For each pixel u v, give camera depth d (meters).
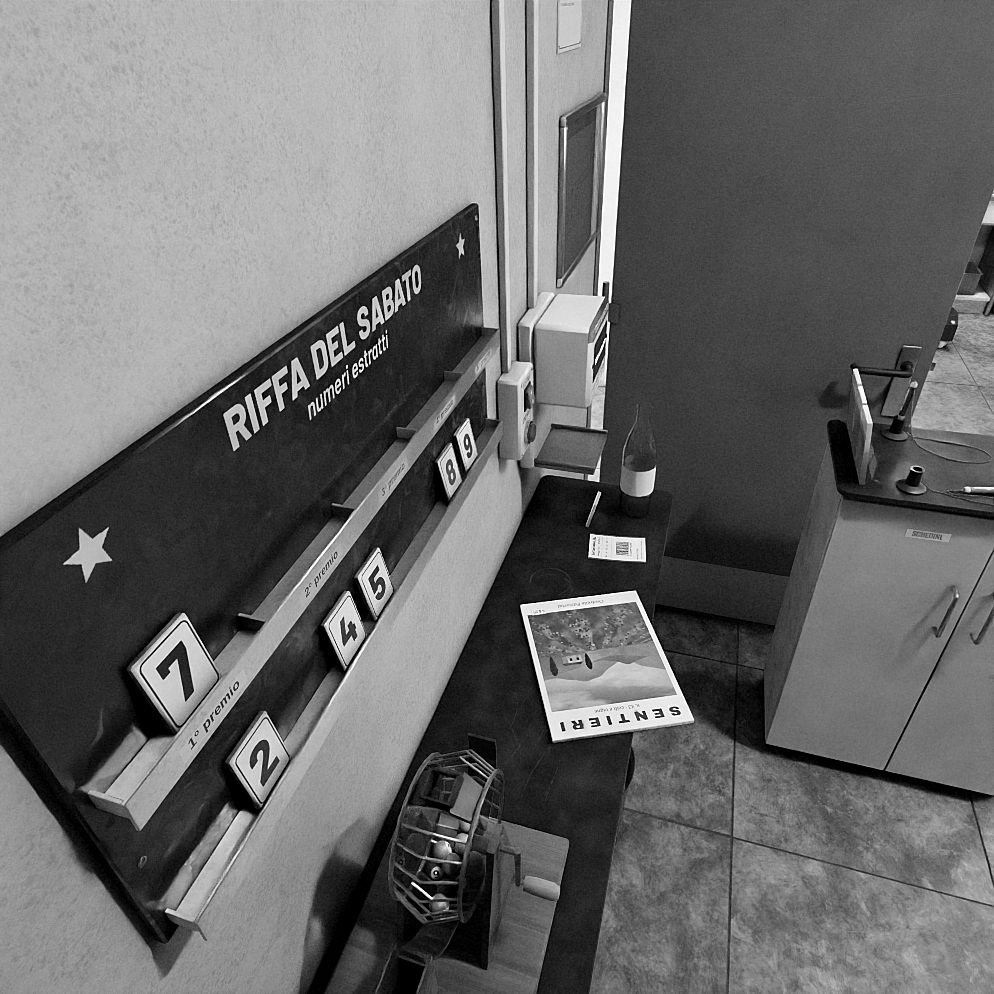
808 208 1.685
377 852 0.885
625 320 1.979
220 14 0.428
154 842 0.463
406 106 0.683
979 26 1.411
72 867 0.413
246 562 0.517
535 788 0.951
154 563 0.425
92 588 0.382
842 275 1.745
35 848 0.386
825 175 1.636
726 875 1.770
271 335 0.526
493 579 1.302
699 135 1.667
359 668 0.677
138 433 0.413
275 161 0.500
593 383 1.247
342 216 0.599
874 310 1.768
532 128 1.076
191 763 0.489
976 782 1.847
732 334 1.910
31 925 0.391
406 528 0.814
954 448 1.608
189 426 0.437
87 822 0.404
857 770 1.999
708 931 1.665
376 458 0.707
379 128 0.638
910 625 1.633
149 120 0.388
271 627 0.514
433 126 0.751
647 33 1.585
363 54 0.593
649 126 1.688
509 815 0.920
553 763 0.981
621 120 3.278
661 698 1.058
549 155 1.242
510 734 1.023
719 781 1.985
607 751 0.994
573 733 1.012
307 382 0.562
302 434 0.566
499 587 1.285
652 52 1.603
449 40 0.758
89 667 0.388
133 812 0.401
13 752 0.363
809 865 1.784
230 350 0.483
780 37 1.517
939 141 1.535
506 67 0.951
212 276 0.455
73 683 0.379
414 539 0.838
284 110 0.501
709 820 1.891
